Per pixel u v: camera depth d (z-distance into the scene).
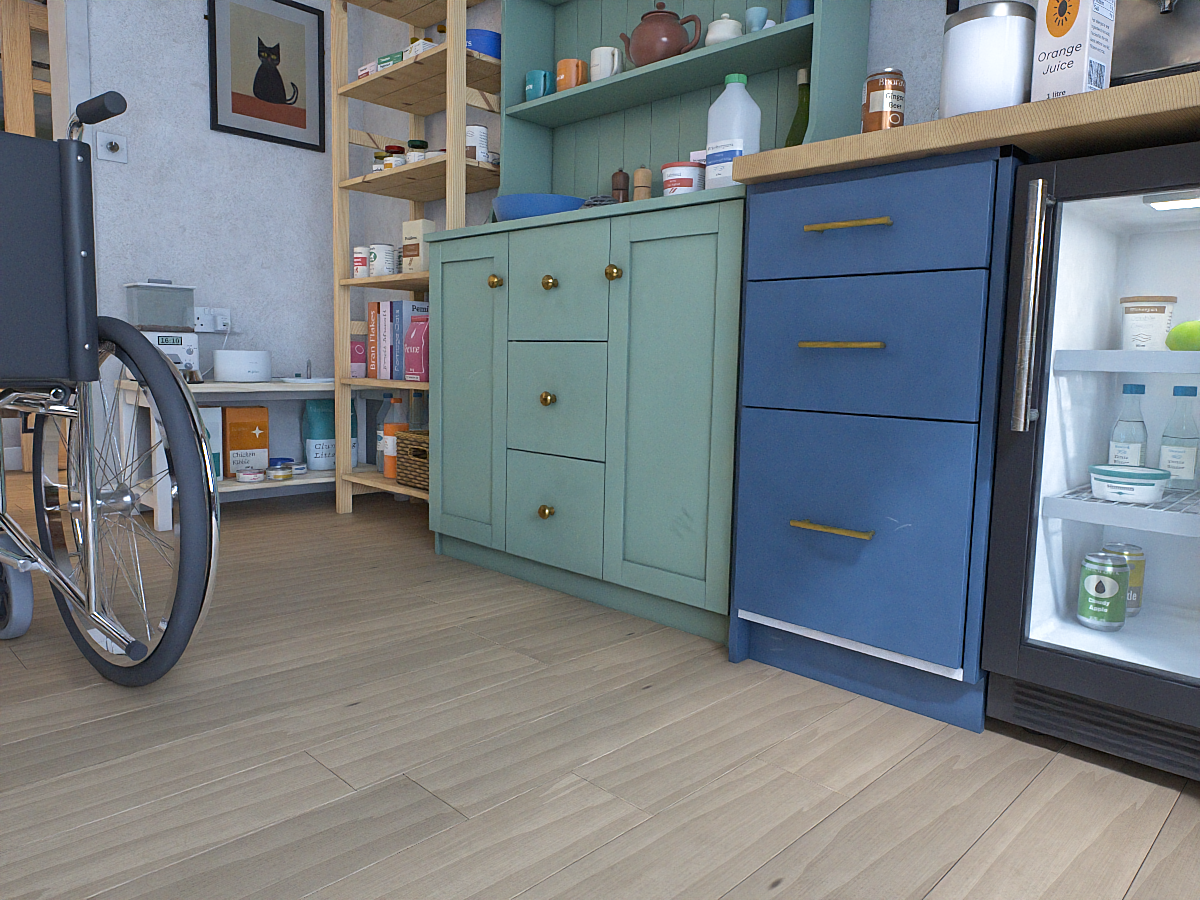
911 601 1.260
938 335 1.208
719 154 1.574
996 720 1.306
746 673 1.478
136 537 2.420
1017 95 1.157
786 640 1.490
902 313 1.244
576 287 1.815
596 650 1.577
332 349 3.261
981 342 1.171
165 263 2.800
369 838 0.952
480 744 1.187
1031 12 1.154
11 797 1.021
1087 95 1.033
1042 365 1.139
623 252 1.711
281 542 2.399
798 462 1.385
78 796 1.026
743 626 1.529
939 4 1.678
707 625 1.652
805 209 1.348
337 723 1.243
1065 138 1.106
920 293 1.223
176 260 2.824
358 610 1.787
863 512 1.307
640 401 1.712
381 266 2.653
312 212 3.153
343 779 1.082
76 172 1.226
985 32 1.152
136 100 2.695
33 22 3.441
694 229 1.578
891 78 1.285
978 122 1.126
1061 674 1.141
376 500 3.110
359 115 3.255
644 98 2.148
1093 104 1.029
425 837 0.956
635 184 2.114
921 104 1.715
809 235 1.346
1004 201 1.150
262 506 2.940
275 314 3.086
